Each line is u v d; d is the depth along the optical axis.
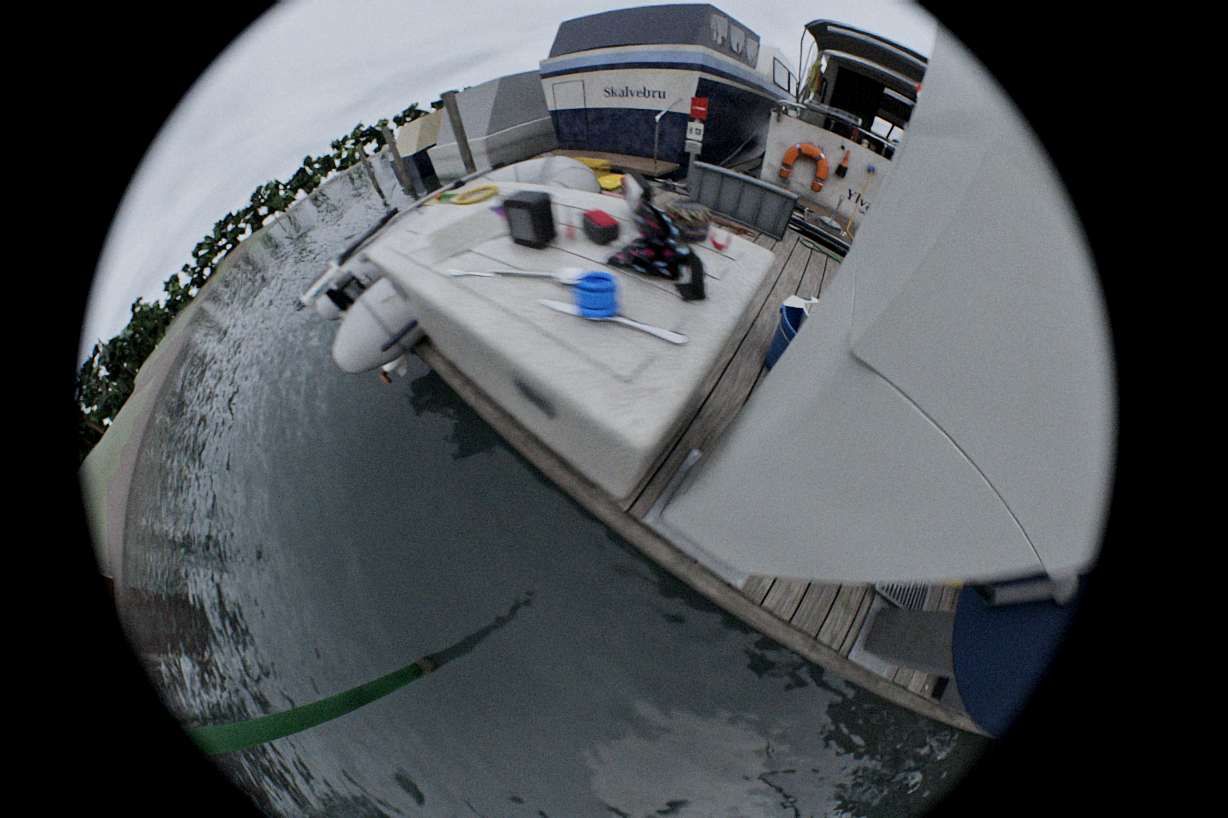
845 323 0.124
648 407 0.294
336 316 1.200
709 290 0.380
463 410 1.492
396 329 0.934
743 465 0.260
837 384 0.127
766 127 3.045
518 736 0.715
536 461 0.864
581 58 1.652
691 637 0.918
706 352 0.327
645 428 0.284
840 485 0.168
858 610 0.540
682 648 0.899
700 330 0.342
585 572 1.084
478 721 0.743
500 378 0.529
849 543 0.204
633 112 2.064
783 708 0.679
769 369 0.955
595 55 1.570
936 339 0.064
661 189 1.861
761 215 1.410
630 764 0.633
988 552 0.067
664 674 0.850
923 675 0.323
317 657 0.781
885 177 0.107
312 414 1.583
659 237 0.342
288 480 1.324
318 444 1.450
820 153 1.465
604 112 2.214
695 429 0.878
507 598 1.037
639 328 0.342
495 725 0.738
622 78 1.735
